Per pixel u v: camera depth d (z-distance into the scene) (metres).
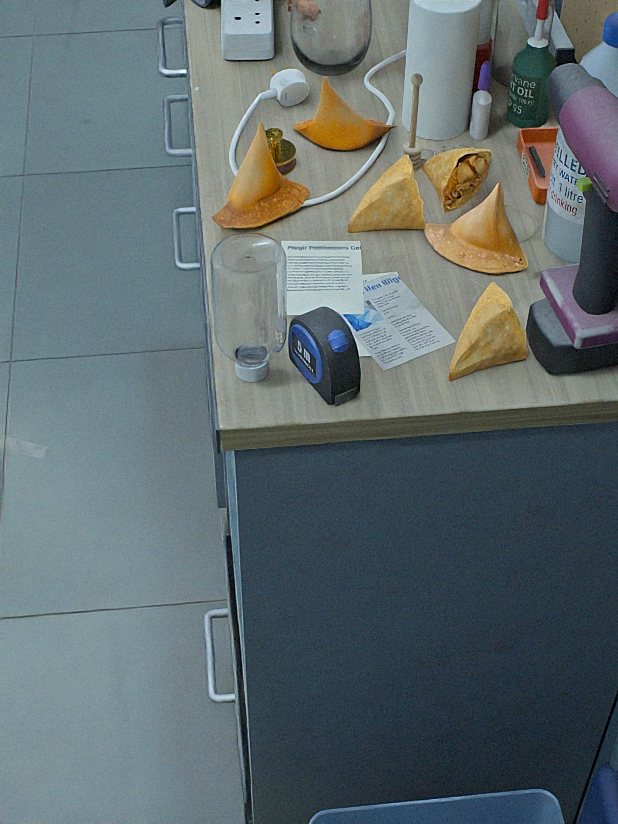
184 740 1.856
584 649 1.434
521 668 1.448
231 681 1.923
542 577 1.326
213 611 1.874
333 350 1.098
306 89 1.437
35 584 2.040
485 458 1.182
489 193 1.340
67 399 2.313
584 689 1.496
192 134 1.409
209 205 1.322
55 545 2.092
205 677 1.928
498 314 1.140
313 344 1.102
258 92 1.463
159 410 2.297
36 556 2.077
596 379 1.157
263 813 1.630
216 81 1.478
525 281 1.246
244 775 1.684
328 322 1.107
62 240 2.614
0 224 2.648
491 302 1.145
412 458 1.171
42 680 1.922
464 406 1.133
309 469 1.167
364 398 1.139
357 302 1.219
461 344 1.147
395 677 1.433
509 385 1.151
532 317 1.162
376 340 1.187
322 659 1.391
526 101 1.390
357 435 1.138
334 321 1.108
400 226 1.293
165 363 2.377
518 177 1.359
